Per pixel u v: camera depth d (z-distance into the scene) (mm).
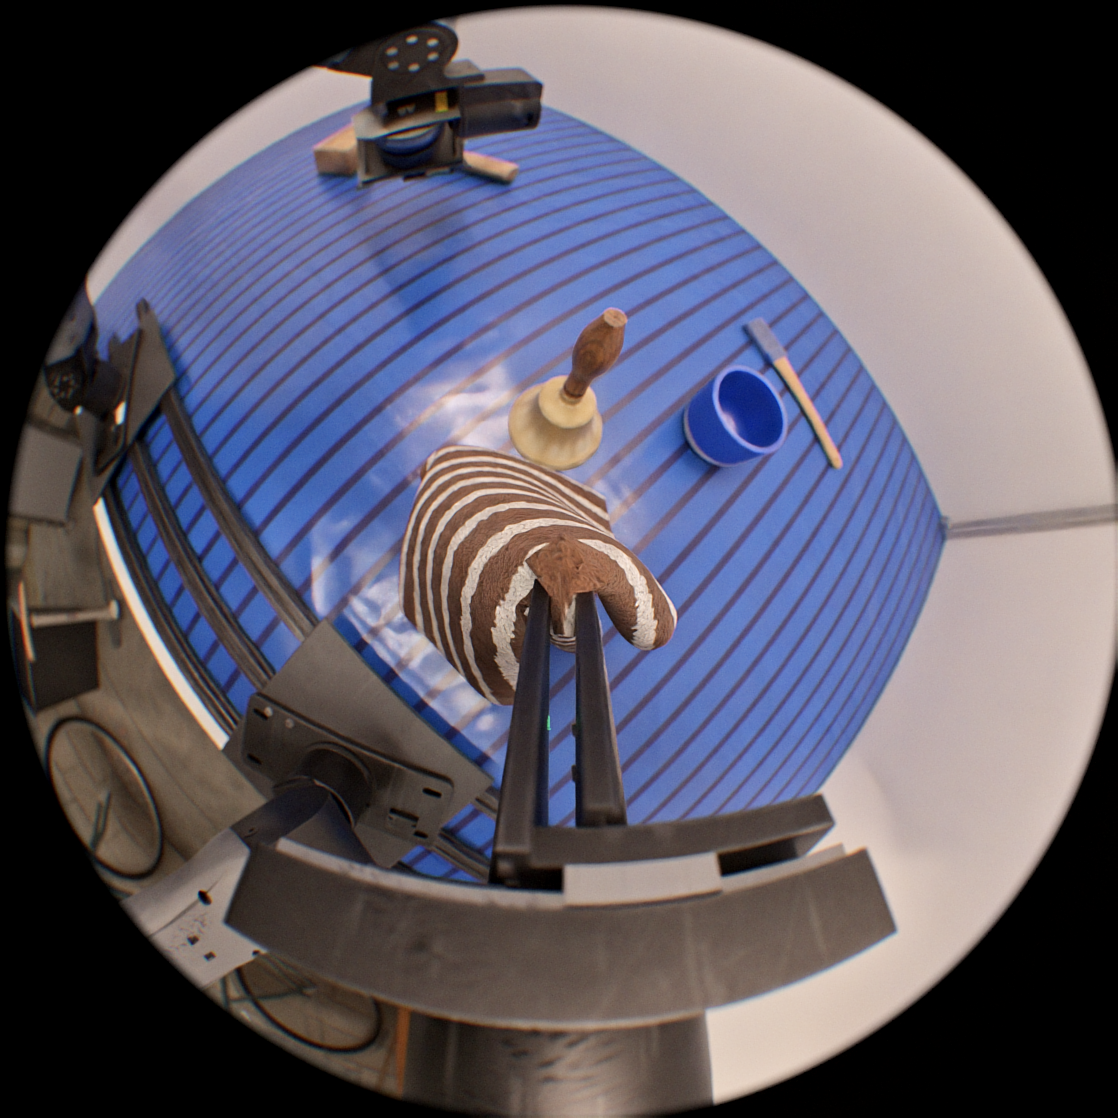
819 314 418
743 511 365
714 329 370
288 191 259
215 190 215
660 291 358
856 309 371
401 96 89
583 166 349
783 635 373
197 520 255
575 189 344
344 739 254
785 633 374
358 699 263
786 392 388
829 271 356
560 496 263
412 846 264
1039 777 110
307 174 263
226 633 244
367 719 264
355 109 266
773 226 361
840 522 398
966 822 171
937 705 316
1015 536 310
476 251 316
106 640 752
